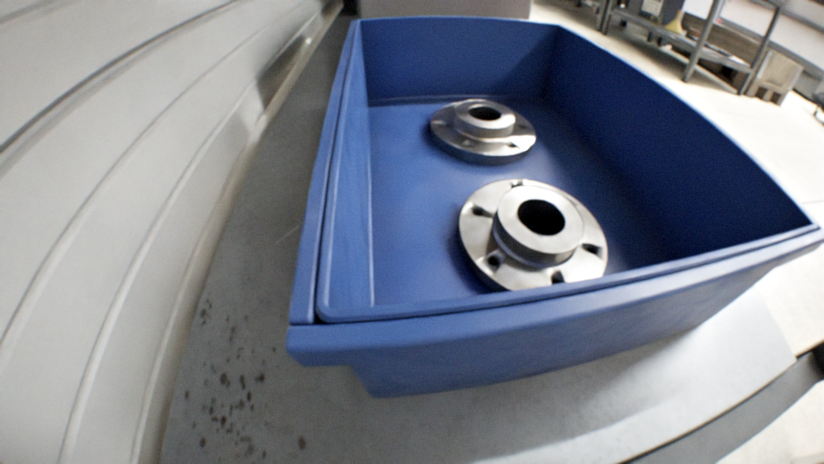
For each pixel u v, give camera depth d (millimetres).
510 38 357
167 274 230
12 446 64
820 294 328
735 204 149
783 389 135
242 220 269
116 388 150
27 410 80
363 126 290
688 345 167
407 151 326
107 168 166
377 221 257
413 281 217
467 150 305
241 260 237
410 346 73
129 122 186
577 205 247
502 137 317
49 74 107
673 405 141
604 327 113
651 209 240
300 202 282
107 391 141
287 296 214
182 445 138
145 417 170
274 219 268
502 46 366
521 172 298
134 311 184
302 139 360
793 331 298
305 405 162
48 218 116
